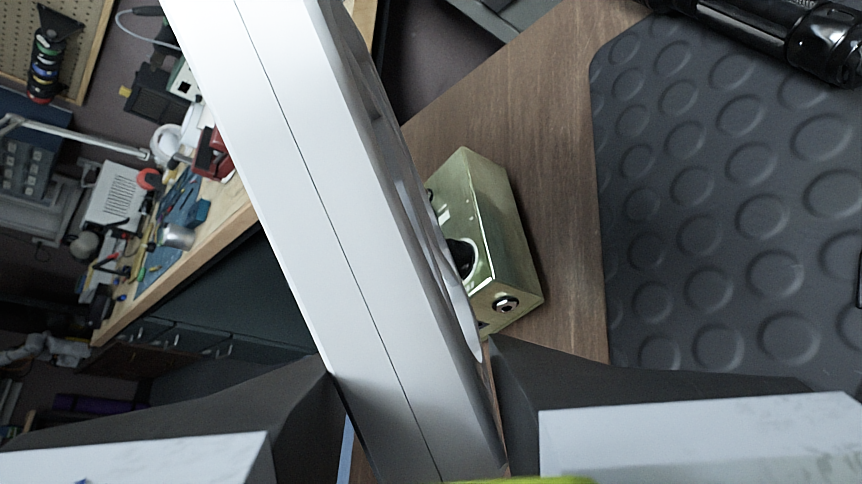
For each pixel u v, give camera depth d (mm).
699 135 269
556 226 333
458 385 100
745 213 240
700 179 262
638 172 292
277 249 98
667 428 62
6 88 1611
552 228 335
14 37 1386
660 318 257
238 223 904
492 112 424
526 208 360
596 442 60
